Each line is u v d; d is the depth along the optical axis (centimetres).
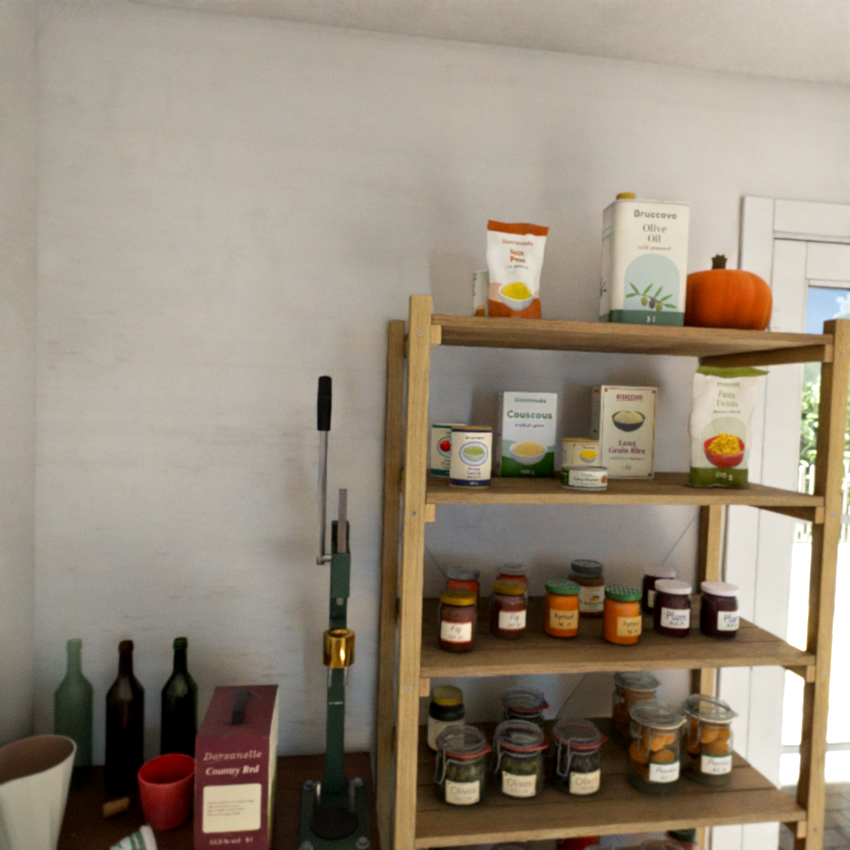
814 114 160.3
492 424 151.8
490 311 120.2
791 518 164.9
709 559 157.2
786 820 122.4
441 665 111.8
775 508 131.1
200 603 143.8
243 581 145.0
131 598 141.6
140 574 141.6
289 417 144.8
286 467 145.2
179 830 121.0
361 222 145.2
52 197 135.6
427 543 150.8
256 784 106.0
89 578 140.1
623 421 139.3
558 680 157.1
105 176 136.9
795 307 161.9
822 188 161.5
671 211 121.9
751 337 116.9
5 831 104.8
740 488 128.7
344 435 146.8
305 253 143.7
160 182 138.6
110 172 137.0
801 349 125.0
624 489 121.9
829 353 119.2
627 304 122.0
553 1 131.3
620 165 153.5
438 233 147.9
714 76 156.0
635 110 153.5
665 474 152.1
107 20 135.6
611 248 123.5
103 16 135.5
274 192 142.2
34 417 136.4
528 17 137.0
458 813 119.1
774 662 120.6
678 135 155.3
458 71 146.9
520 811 120.3
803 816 123.0
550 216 151.6
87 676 140.9
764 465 162.6
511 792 123.6
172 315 140.2
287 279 143.4
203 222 140.2
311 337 144.7
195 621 143.8
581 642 124.8
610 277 123.6
